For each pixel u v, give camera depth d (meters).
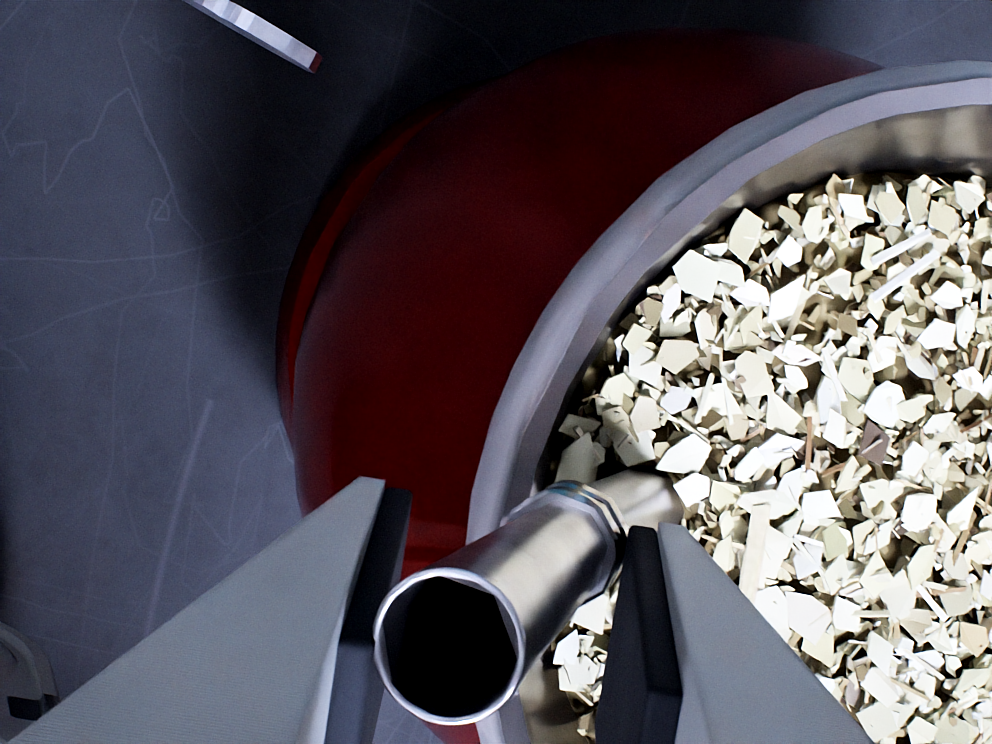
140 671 0.098
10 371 0.256
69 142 0.253
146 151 0.256
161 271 0.259
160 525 0.265
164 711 0.093
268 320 0.264
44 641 0.264
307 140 0.261
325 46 0.260
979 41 0.285
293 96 0.260
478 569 0.116
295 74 0.259
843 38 0.279
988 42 0.286
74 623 0.264
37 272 0.255
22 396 0.257
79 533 0.262
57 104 0.252
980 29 0.285
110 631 0.266
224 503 0.267
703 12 0.273
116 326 0.259
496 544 0.124
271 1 0.257
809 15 0.277
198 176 0.258
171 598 0.267
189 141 0.257
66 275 0.256
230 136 0.259
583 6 0.268
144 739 0.089
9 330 0.255
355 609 0.120
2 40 0.249
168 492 0.265
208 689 0.097
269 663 0.102
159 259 0.259
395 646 0.118
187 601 0.268
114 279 0.258
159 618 0.267
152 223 0.258
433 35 0.264
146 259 0.258
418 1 0.262
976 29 0.285
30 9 0.249
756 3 0.275
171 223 0.259
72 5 0.250
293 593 0.115
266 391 0.266
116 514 0.263
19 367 0.257
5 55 0.249
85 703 0.093
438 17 0.263
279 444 0.268
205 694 0.096
